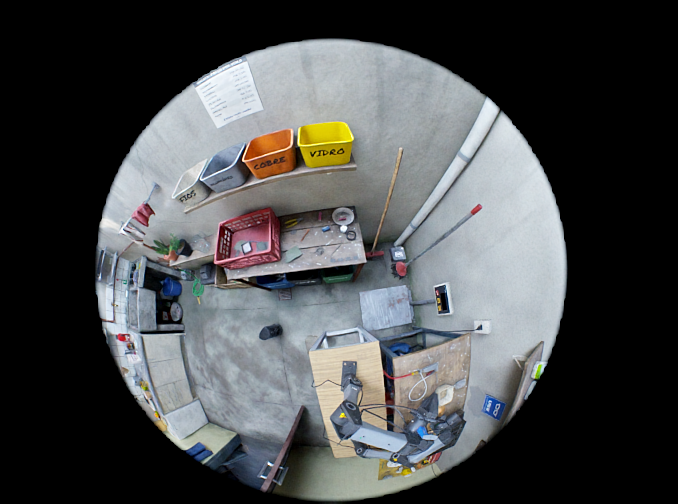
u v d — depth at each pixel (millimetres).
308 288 1666
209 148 406
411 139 500
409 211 1138
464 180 588
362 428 278
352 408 360
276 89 256
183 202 461
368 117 413
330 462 829
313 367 742
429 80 173
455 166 546
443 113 311
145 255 1006
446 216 855
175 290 1602
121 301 721
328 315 1588
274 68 164
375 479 457
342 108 374
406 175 749
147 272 1230
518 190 262
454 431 414
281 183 754
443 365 653
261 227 1032
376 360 734
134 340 699
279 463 435
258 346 1532
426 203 938
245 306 1649
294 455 937
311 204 983
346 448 568
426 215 1036
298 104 339
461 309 796
